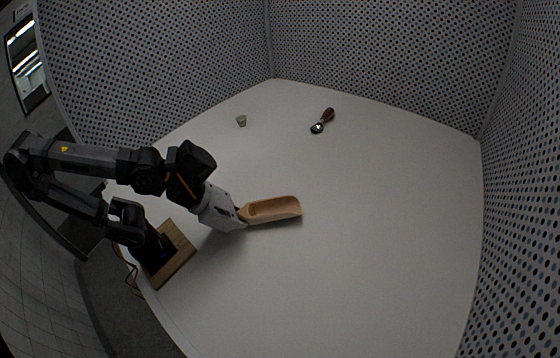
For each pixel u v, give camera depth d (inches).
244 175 24.05
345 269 15.73
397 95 34.48
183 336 11.11
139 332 28.63
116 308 31.29
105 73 18.31
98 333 21.99
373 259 16.19
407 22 25.13
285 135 29.76
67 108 14.68
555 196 6.67
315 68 41.16
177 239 17.22
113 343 23.65
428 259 15.55
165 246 15.53
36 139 4.95
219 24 30.85
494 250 12.63
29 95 45.88
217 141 29.51
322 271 15.71
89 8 10.74
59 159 6.19
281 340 11.66
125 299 33.97
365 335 11.64
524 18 11.34
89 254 40.17
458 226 17.55
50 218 26.31
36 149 4.74
